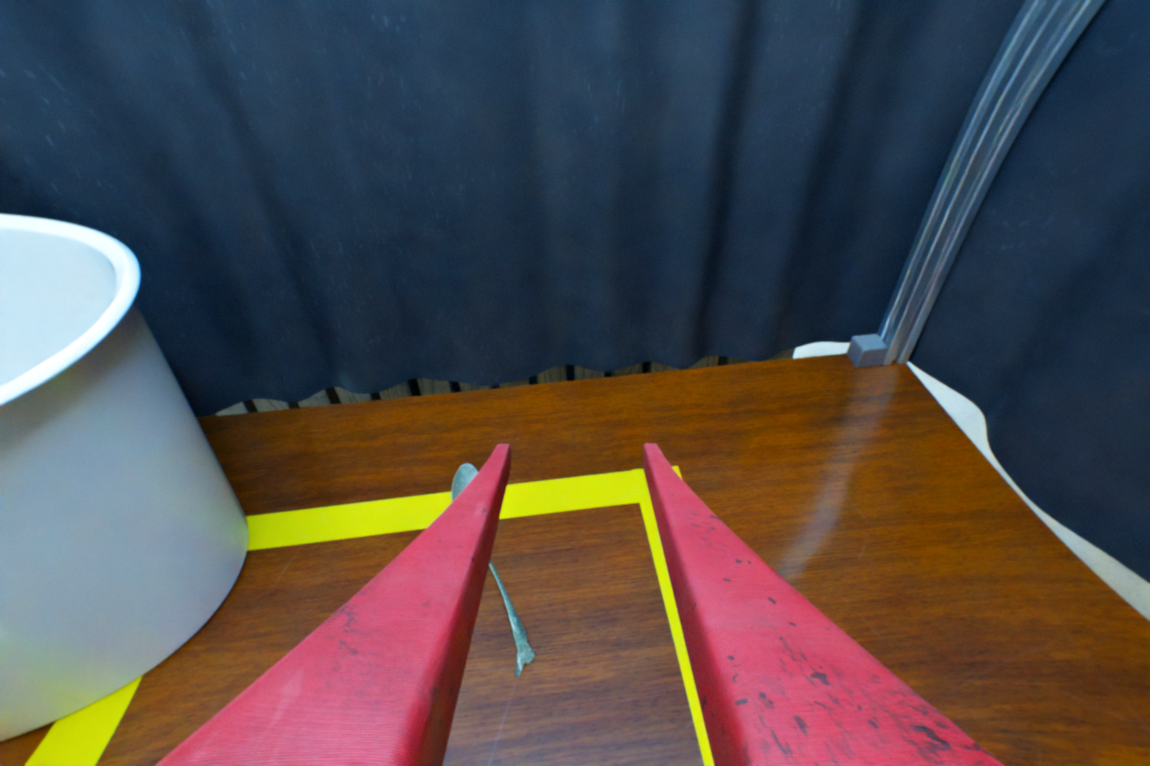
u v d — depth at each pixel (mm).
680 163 549
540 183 562
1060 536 1324
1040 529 525
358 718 77
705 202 563
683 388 676
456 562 112
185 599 462
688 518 128
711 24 471
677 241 599
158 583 434
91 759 430
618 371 794
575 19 469
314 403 778
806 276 651
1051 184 515
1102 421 479
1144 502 475
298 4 455
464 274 591
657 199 574
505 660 458
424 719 79
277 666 87
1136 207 475
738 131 538
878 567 503
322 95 496
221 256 562
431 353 676
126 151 506
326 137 515
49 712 438
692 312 646
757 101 524
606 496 567
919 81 534
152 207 538
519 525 547
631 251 602
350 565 525
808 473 579
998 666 444
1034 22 476
